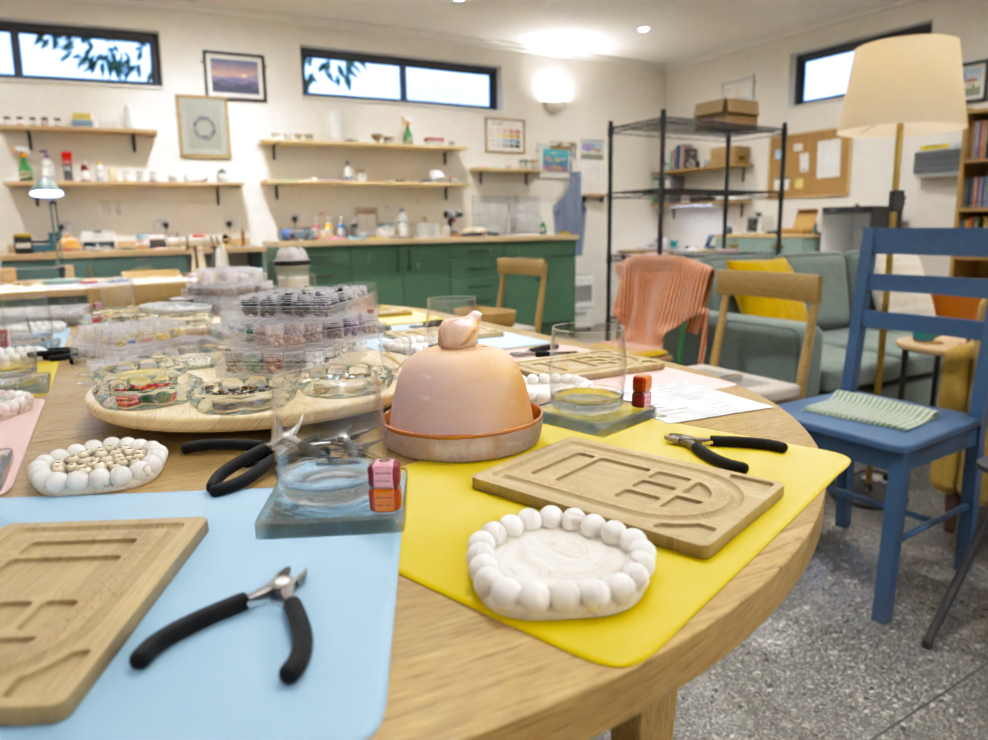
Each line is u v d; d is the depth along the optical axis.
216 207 5.139
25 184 4.368
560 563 0.406
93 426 0.747
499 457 0.615
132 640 0.344
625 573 0.374
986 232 1.756
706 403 0.796
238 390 0.699
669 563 0.418
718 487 0.512
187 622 0.345
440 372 0.615
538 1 4.964
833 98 5.566
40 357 1.156
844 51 5.430
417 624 0.359
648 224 7.208
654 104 6.990
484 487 0.537
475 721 0.286
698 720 1.343
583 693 0.304
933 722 1.309
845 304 3.501
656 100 6.994
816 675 1.468
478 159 6.130
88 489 0.546
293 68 5.239
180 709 0.293
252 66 5.083
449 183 5.786
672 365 1.029
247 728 0.281
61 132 4.535
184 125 4.924
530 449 0.643
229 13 4.937
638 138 6.960
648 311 2.843
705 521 0.453
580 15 5.307
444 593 0.388
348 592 0.390
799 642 1.589
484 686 0.309
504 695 0.302
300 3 4.890
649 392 0.729
